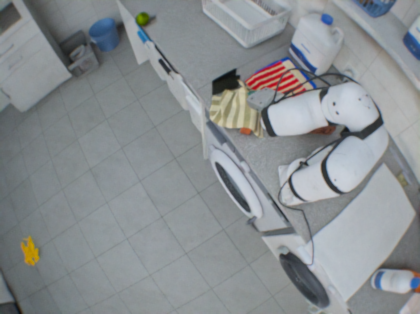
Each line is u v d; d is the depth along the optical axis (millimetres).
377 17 550
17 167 1805
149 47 1696
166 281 1566
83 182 1776
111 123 1929
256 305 1510
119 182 1781
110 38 2025
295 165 810
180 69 1015
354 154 394
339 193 425
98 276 1557
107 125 1923
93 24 1993
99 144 1873
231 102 940
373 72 844
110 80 2062
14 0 998
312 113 502
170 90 2000
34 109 1989
